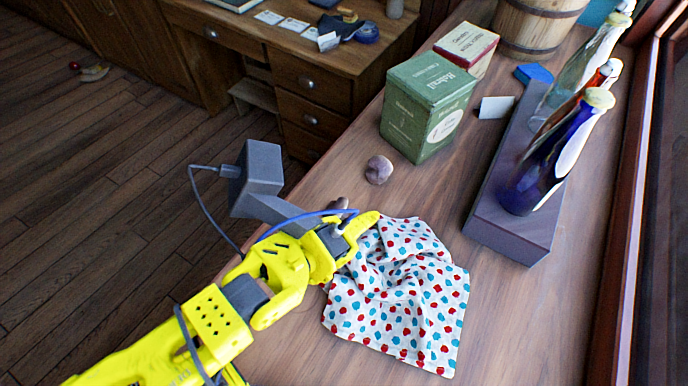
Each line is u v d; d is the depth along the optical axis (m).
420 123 0.599
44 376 1.244
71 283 1.446
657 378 0.417
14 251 1.524
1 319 1.355
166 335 0.241
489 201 0.557
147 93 2.198
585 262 0.572
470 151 0.717
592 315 0.520
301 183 0.651
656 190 0.595
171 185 1.768
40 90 2.177
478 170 0.686
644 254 0.533
